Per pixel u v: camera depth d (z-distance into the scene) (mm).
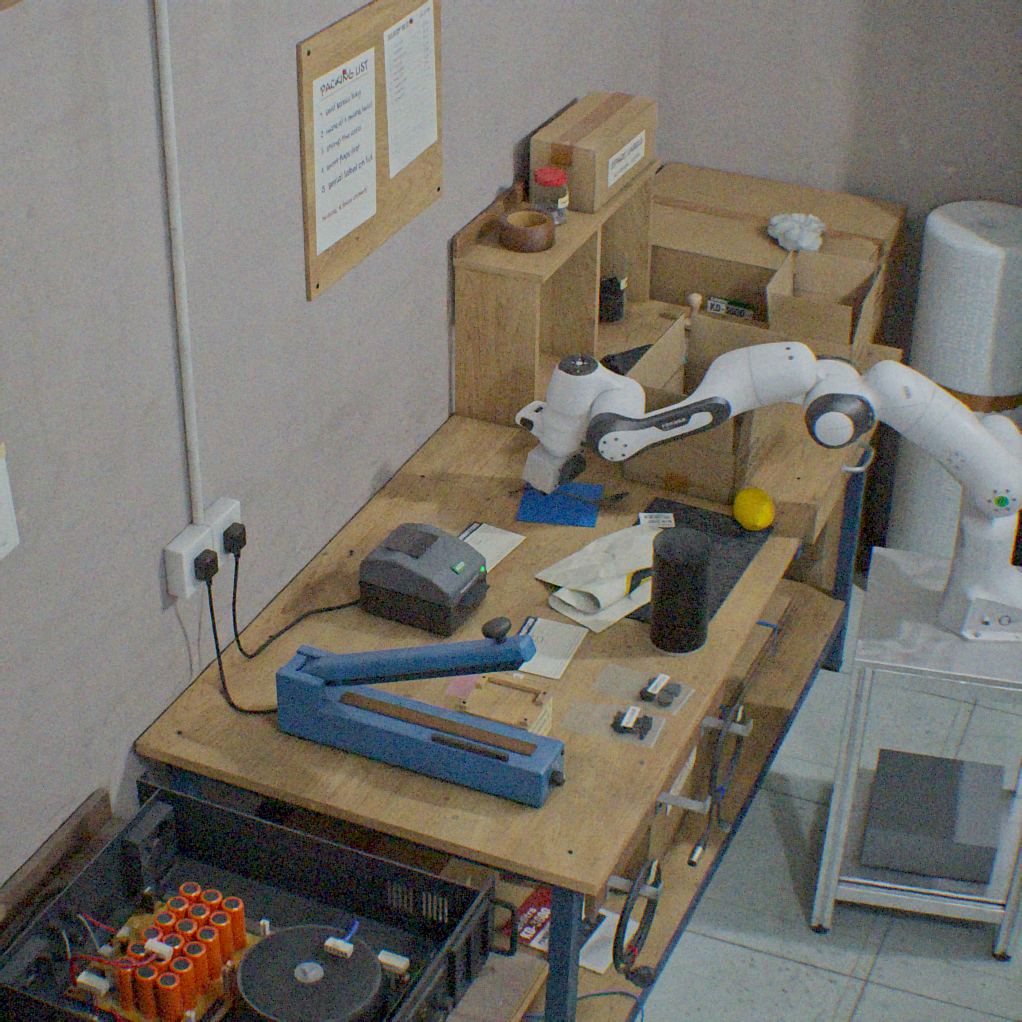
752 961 3692
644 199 4258
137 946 2575
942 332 4318
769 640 4208
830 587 4709
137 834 2750
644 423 3351
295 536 3414
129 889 2792
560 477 3547
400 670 2876
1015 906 3570
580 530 3534
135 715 3024
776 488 3643
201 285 2931
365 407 3567
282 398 3256
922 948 3691
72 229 2585
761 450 3698
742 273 4277
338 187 3251
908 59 4414
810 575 4564
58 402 2644
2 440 2541
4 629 2638
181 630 3105
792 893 3861
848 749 3516
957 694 3376
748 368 3331
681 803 3002
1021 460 3279
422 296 3696
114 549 2862
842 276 4087
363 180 3332
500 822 2826
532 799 2839
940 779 3780
